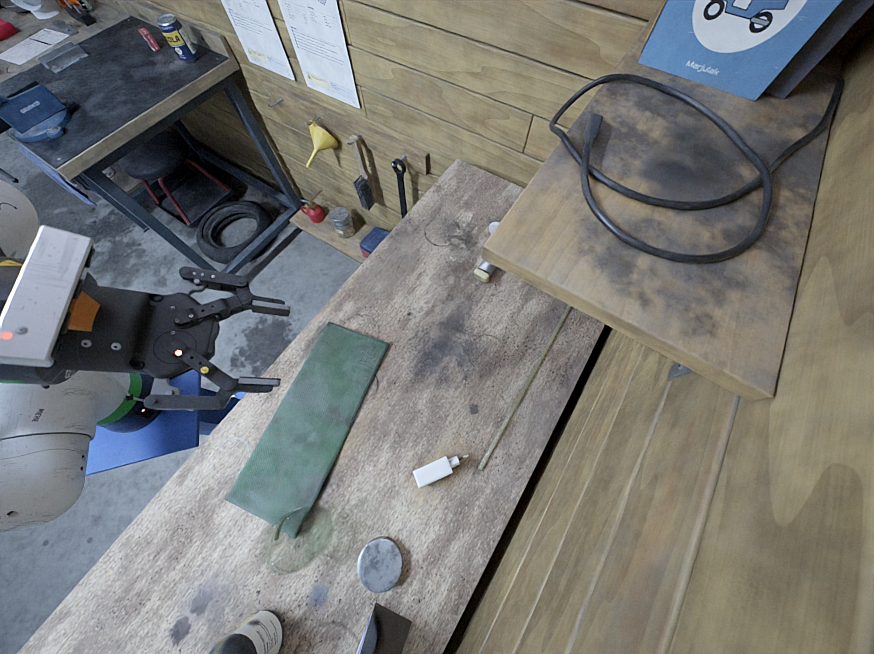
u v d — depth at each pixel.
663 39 0.334
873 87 0.286
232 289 0.342
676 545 0.213
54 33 1.170
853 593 0.122
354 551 0.495
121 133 0.938
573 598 0.282
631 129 0.314
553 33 0.539
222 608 0.467
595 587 0.269
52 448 0.504
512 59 0.608
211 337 0.304
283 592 0.474
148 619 0.462
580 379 0.672
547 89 0.614
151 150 1.552
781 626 0.137
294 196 1.648
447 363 0.619
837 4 0.257
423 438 0.563
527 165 0.773
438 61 0.694
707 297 0.236
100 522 1.266
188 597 0.473
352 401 0.585
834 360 0.183
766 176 0.270
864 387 0.160
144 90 1.001
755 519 0.175
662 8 0.332
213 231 1.856
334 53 0.827
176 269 1.769
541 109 0.651
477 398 0.590
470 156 0.851
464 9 0.586
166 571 0.486
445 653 0.495
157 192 2.016
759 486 0.183
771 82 0.328
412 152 0.939
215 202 1.864
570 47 0.541
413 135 0.908
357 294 0.685
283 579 0.481
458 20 0.607
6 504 0.445
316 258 1.785
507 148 0.769
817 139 0.306
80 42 1.134
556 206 0.274
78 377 0.566
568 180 0.287
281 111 1.190
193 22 1.067
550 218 0.269
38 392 0.517
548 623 0.295
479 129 0.771
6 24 1.150
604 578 0.261
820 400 0.178
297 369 0.618
